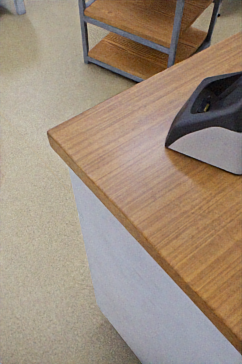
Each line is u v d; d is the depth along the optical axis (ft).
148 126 1.186
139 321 1.966
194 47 5.352
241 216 1.022
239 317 0.873
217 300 0.893
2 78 5.143
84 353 3.290
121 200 1.033
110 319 3.026
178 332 1.409
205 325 1.091
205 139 1.054
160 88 1.284
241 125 0.990
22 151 4.473
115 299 2.195
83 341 3.343
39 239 3.862
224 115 0.978
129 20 4.561
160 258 0.973
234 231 0.996
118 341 3.356
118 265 1.581
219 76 1.133
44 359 3.249
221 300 0.893
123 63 5.096
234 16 6.193
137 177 1.077
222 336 1.025
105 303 2.685
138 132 1.171
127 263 1.428
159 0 4.826
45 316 3.446
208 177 1.088
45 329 3.384
